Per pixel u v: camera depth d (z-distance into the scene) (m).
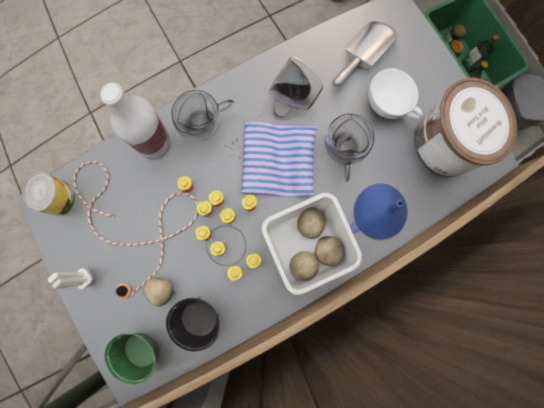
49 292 1.671
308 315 0.728
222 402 0.898
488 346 0.450
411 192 0.880
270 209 0.869
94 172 0.873
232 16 1.852
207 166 0.879
